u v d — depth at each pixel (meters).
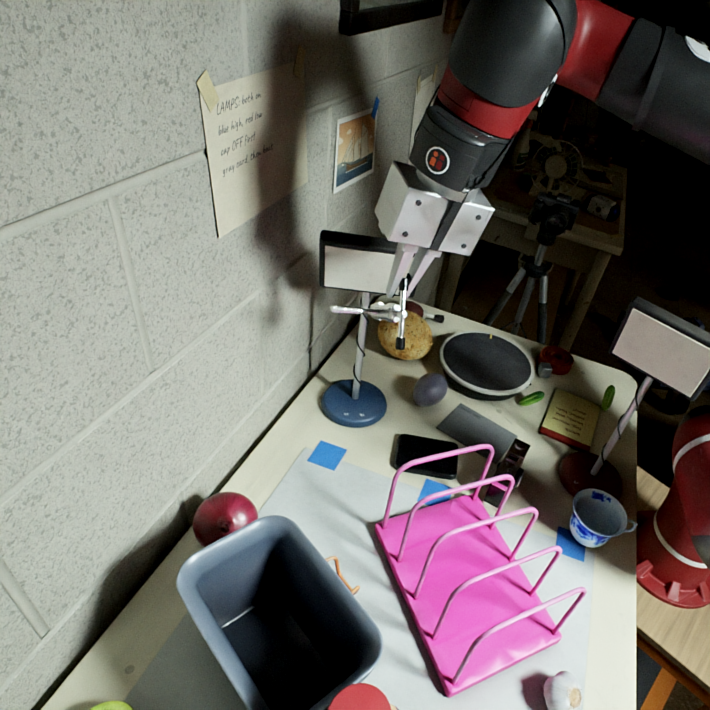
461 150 0.459
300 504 0.784
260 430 0.882
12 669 0.507
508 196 1.892
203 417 0.691
